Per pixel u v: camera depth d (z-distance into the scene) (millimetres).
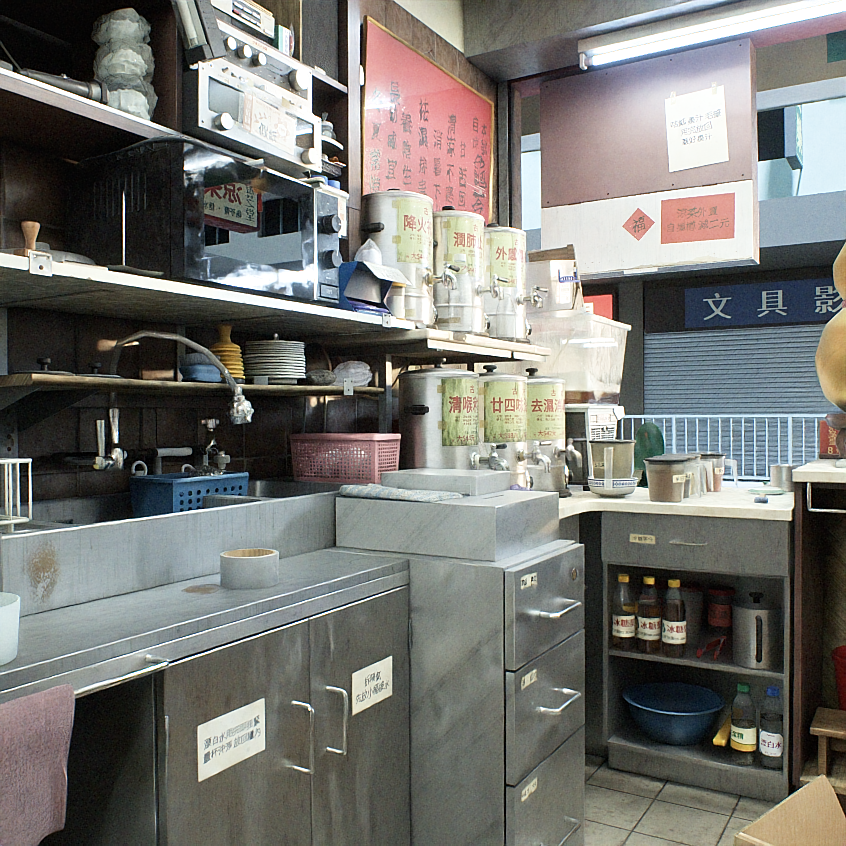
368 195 2048
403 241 2032
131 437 1726
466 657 1483
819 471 2051
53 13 1571
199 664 1096
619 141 2990
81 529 1183
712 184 2814
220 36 1541
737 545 2192
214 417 1833
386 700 1474
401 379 2008
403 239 2032
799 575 2116
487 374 2184
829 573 2555
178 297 1408
